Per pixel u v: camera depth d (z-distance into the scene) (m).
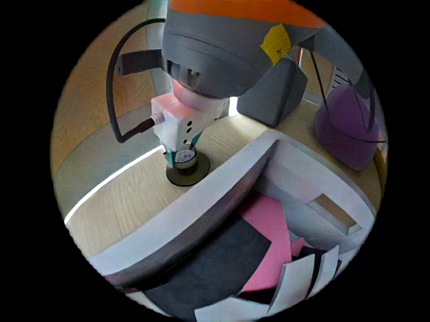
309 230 0.108
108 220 0.144
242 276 0.060
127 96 0.217
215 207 0.058
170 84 0.301
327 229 0.080
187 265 0.068
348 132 0.209
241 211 0.117
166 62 0.055
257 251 0.079
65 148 0.091
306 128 0.470
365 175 0.215
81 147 0.154
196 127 0.126
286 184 0.113
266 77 0.319
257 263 0.069
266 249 0.079
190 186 0.237
